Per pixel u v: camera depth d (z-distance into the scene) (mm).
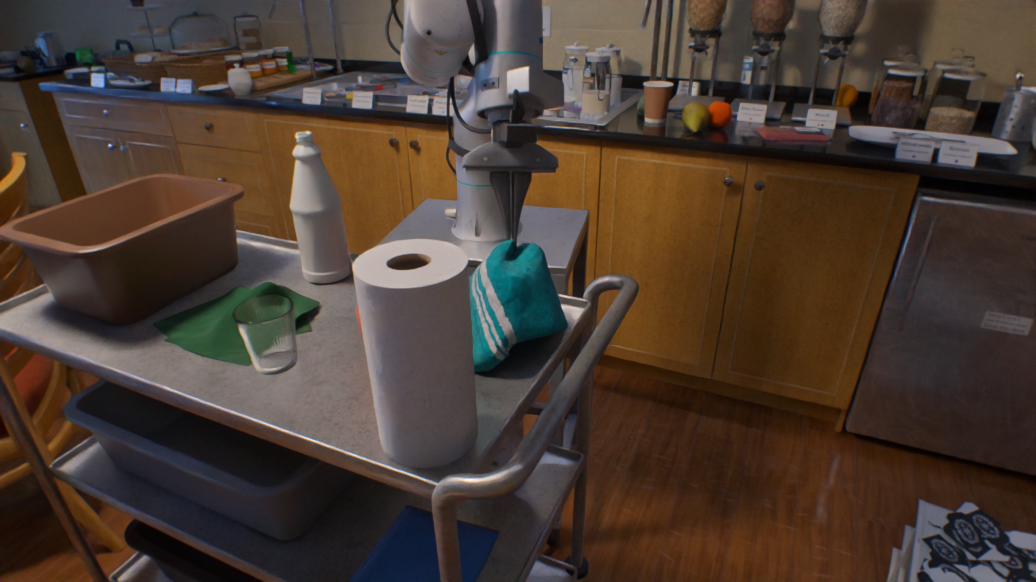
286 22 2912
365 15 2724
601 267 2043
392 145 2131
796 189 1680
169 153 2674
